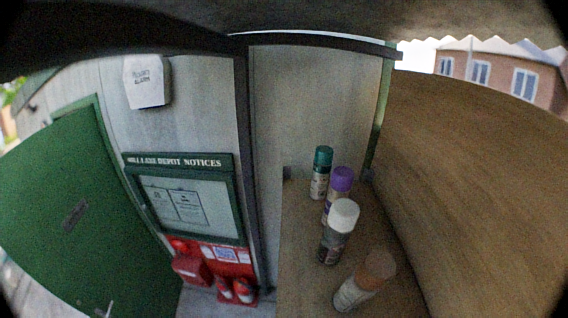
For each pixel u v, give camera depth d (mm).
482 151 203
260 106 673
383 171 631
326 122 698
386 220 548
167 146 776
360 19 328
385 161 618
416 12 196
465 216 236
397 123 530
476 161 220
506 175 145
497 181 165
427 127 378
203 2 216
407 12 205
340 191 454
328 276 391
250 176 745
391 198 559
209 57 569
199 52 242
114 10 63
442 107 313
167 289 1238
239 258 1255
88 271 481
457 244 242
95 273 527
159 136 748
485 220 182
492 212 168
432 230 334
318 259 428
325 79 608
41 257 212
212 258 1297
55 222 352
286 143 754
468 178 240
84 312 325
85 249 511
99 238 641
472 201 223
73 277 363
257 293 1547
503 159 153
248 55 529
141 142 766
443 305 217
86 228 556
